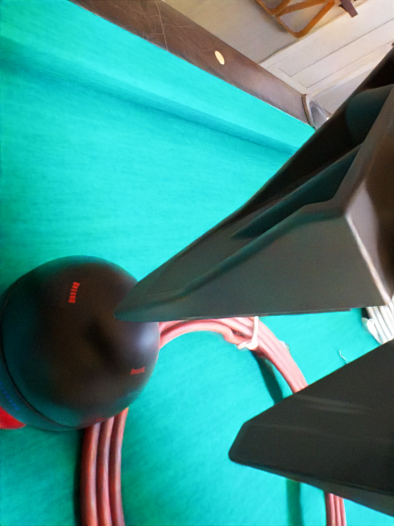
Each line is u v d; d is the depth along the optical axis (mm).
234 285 99
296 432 150
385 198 91
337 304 90
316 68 3369
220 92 430
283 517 305
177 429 262
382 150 93
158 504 228
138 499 220
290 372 360
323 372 455
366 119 134
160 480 236
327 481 134
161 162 374
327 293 90
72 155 289
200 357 308
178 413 269
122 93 342
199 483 257
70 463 200
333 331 522
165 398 265
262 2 2357
